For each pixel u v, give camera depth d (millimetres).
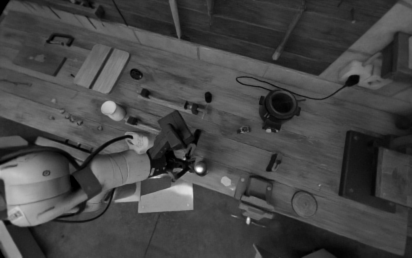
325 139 903
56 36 1099
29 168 230
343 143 896
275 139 906
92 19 998
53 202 245
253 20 654
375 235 784
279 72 914
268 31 678
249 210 703
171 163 442
